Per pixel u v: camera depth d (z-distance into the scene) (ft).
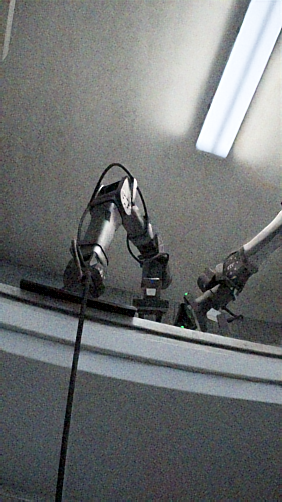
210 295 3.749
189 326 3.701
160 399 2.267
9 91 6.020
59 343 1.904
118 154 6.819
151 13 5.194
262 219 7.637
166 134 6.537
